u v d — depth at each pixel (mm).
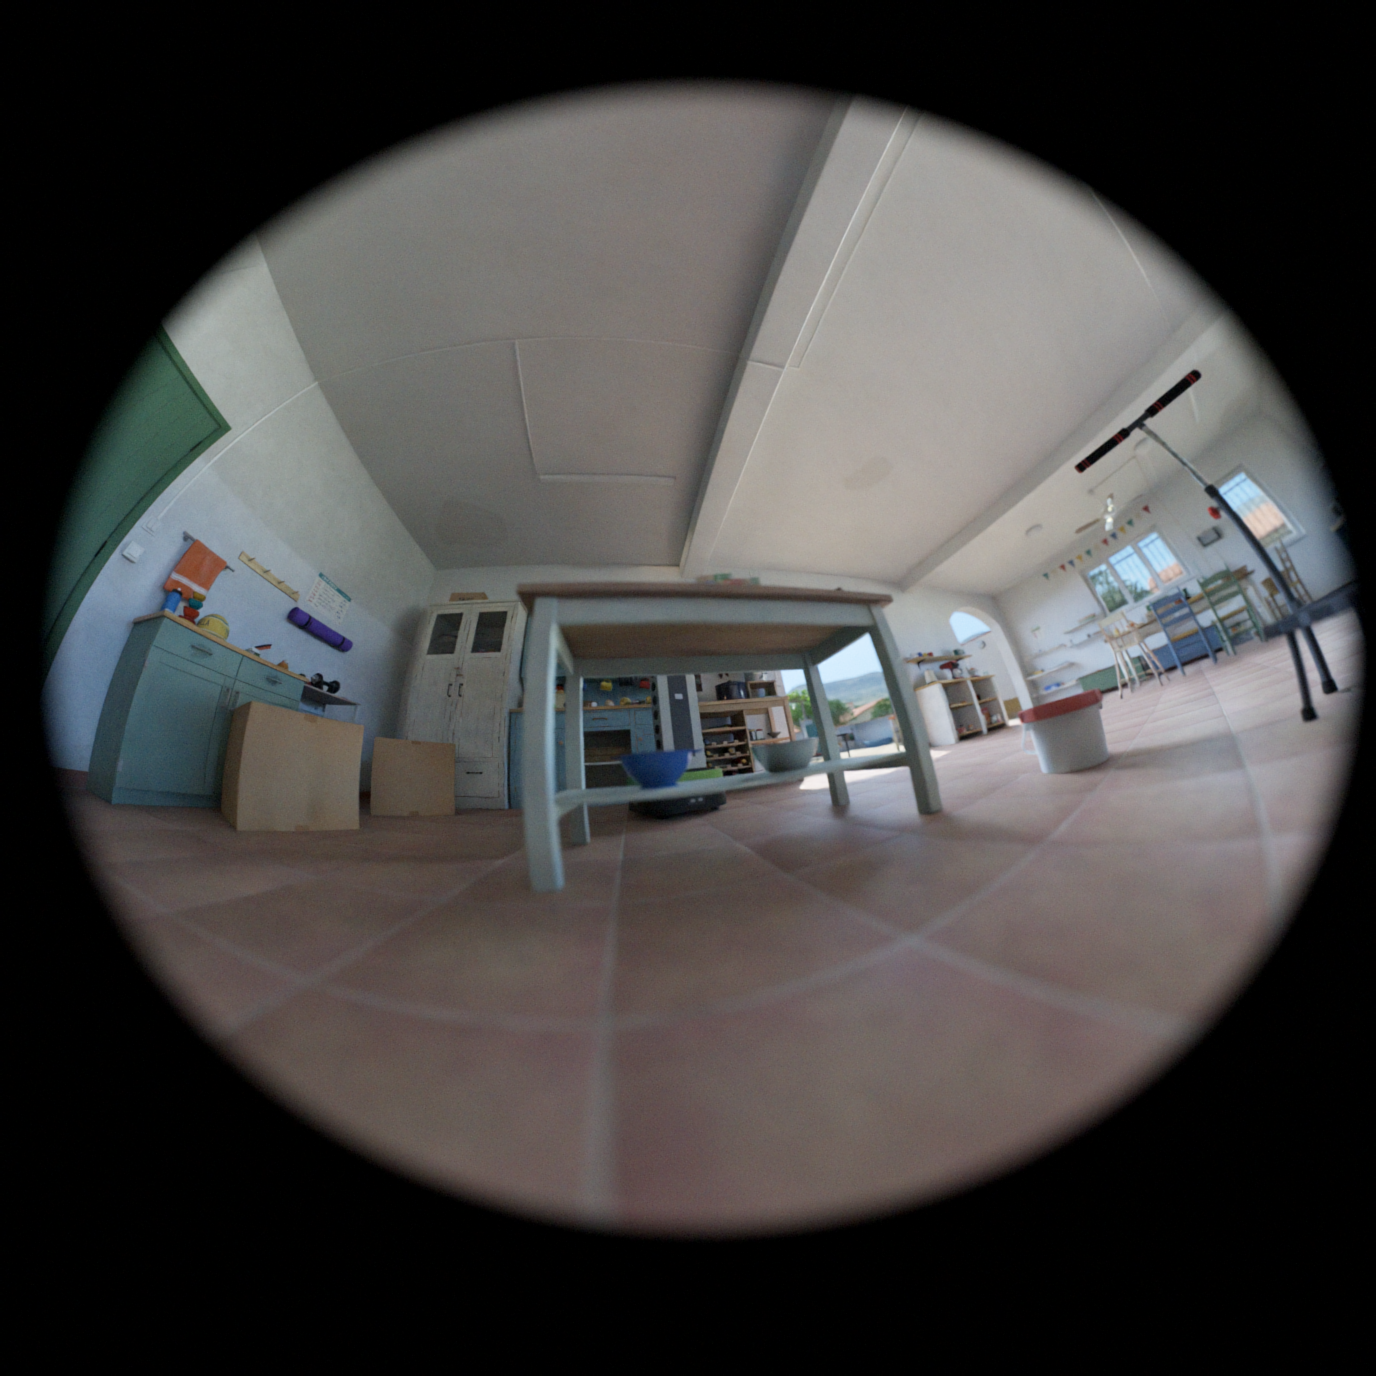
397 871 492
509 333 1064
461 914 361
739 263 825
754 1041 135
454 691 2191
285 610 1125
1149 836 172
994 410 1625
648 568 3717
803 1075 88
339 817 741
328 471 1224
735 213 506
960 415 1767
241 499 623
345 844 581
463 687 2223
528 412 1676
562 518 2811
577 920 402
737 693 2860
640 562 3692
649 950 314
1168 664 1968
